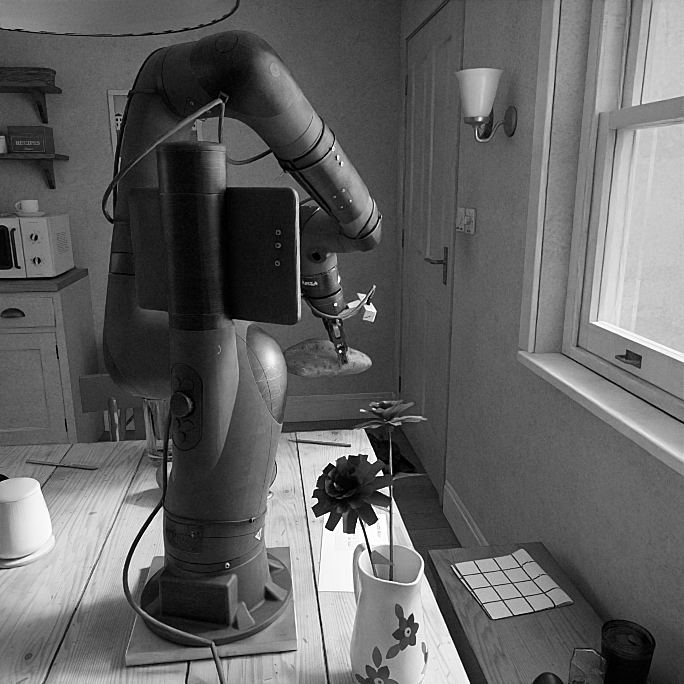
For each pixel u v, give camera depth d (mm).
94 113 3070
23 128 2902
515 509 1870
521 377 1792
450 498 2486
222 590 792
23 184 3109
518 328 1802
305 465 1326
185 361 759
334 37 3124
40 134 2914
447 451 2570
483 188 2048
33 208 2857
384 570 739
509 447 1900
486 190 2021
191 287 737
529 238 1664
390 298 3495
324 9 3086
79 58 3003
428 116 2696
